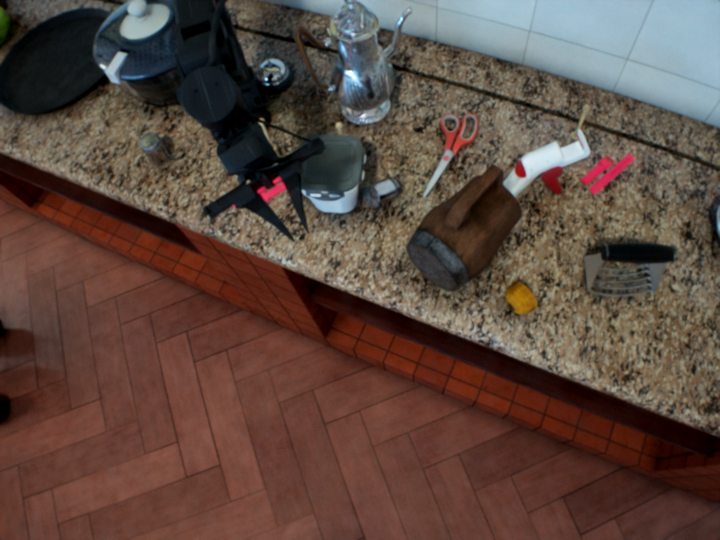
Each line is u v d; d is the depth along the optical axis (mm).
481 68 1069
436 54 1094
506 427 1637
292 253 926
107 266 1990
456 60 1083
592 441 1485
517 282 823
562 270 874
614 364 803
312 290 1388
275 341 1814
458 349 1293
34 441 1728
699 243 873
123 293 1936
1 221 2129
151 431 1716
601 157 959
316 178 854
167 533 1579
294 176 614
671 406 771
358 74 912
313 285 1391
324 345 1794
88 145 1073
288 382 1752
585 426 1504
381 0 1072
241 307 1851
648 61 921
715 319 816
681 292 840
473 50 1092
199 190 998
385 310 1349
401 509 1563
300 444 1666
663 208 906
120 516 1608
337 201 895
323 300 1374
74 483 1660
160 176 1020
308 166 865
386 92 957
